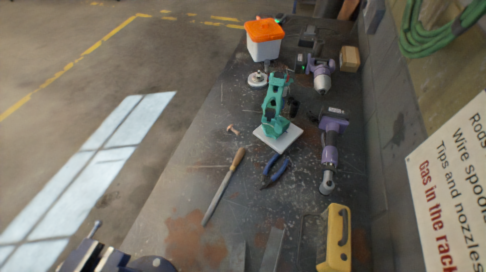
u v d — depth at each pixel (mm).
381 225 609
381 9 966
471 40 432
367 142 839
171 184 767
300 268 588
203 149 856
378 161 713
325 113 862
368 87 971
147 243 650
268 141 850
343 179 757
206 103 1019
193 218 691
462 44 454
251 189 745
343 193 726
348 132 884
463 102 416
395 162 609
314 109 971
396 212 551
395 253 518
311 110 968
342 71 1135
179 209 710
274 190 740
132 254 633
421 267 428
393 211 565
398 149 609
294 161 808
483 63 391
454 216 374
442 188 414
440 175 426
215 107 1000
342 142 855
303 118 940
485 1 309
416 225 469
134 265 594
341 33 1378
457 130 409
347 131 888
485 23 406
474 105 384
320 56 1143
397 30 805
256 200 721
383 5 990
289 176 771
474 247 327
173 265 612
